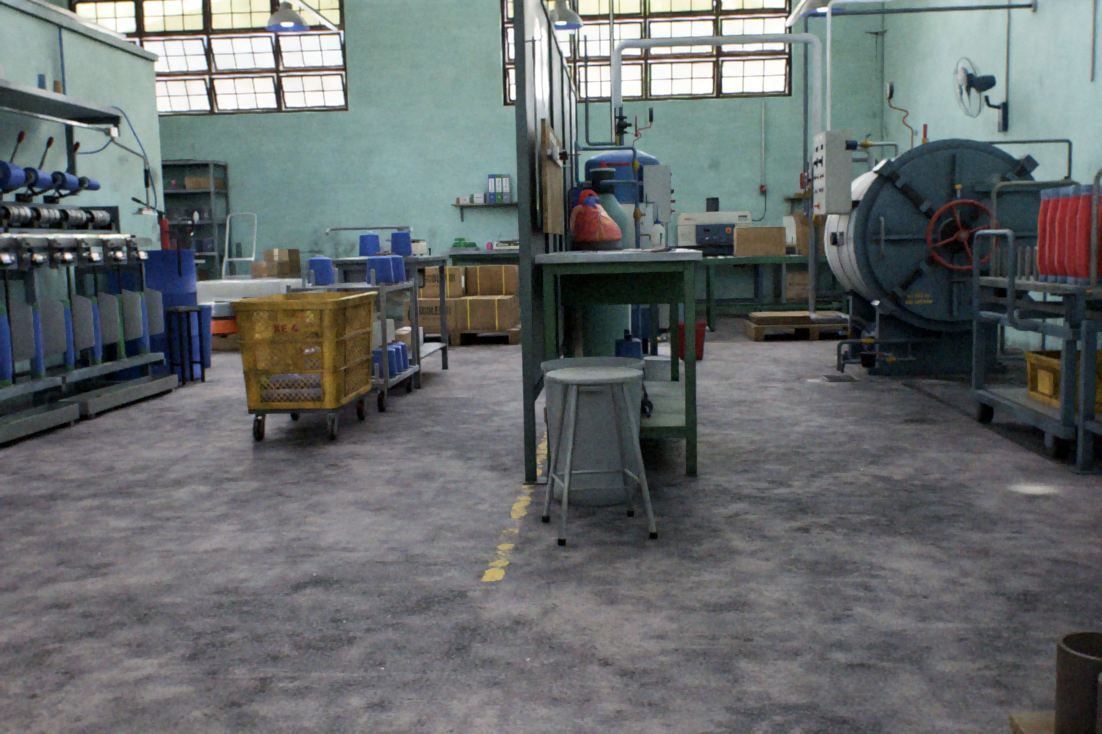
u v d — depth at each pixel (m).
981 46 8.927
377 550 3.135
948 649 2.284
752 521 3.357
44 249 6.532
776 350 8.476
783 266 11.976
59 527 3.489
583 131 12.591
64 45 6.973
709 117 12.480
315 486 4.002
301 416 5.694
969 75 8.245
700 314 12.737
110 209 6.816
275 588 2.805
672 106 12.494
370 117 12.733
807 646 2.319
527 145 3.843
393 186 12.805
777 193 12.525
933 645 2.308
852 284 7.389
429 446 4.750
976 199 6.367
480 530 3.328
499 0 12.494
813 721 1.959
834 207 6.665
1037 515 3.348
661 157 12.566
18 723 2.031
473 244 12.256
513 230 12.771
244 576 2.915
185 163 12.481
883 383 6.430
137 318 6.524
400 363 6.110
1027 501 3.525
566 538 3.215
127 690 2.172
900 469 4.053
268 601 2.702
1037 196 6.387
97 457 4.679
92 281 7.288
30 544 3.291
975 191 6.335
